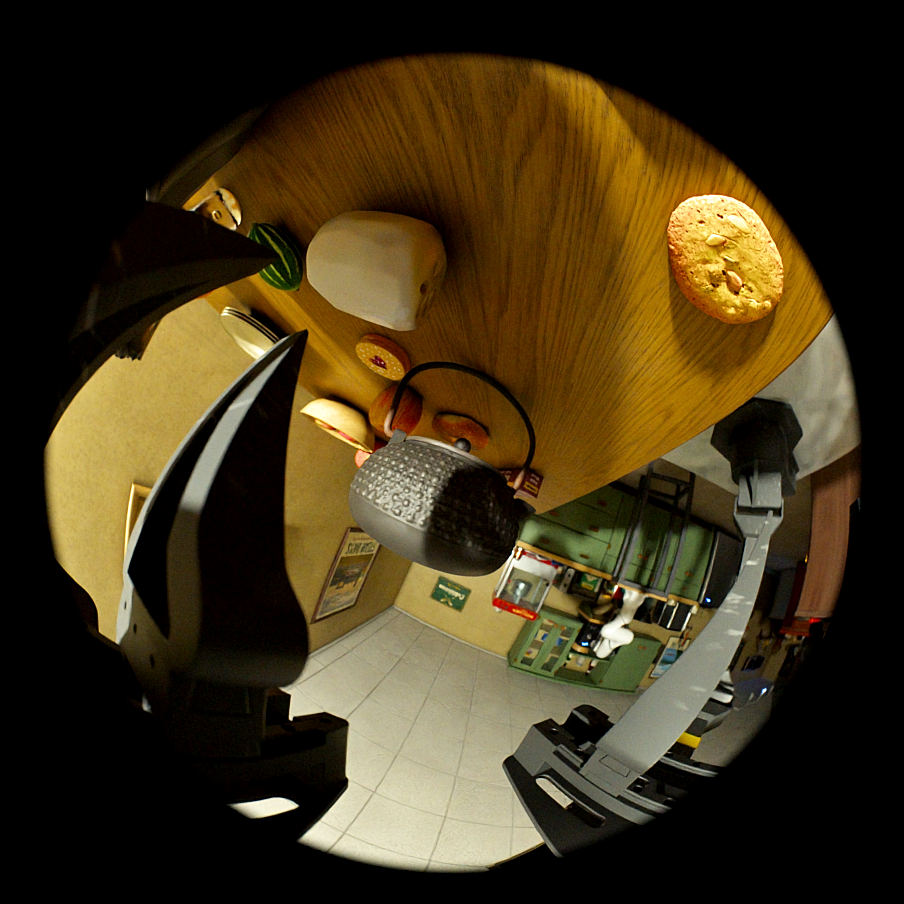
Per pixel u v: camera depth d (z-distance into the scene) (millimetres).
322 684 917
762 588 1374
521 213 76
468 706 1205
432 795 366
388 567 1971
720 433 264
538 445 333
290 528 801
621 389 159
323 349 321
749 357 60
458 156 52
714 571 1407
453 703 1203
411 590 2546
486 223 89
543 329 147
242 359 437
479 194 72
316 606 1089
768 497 154
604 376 157
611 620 1609
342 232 76
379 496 144
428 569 2591
